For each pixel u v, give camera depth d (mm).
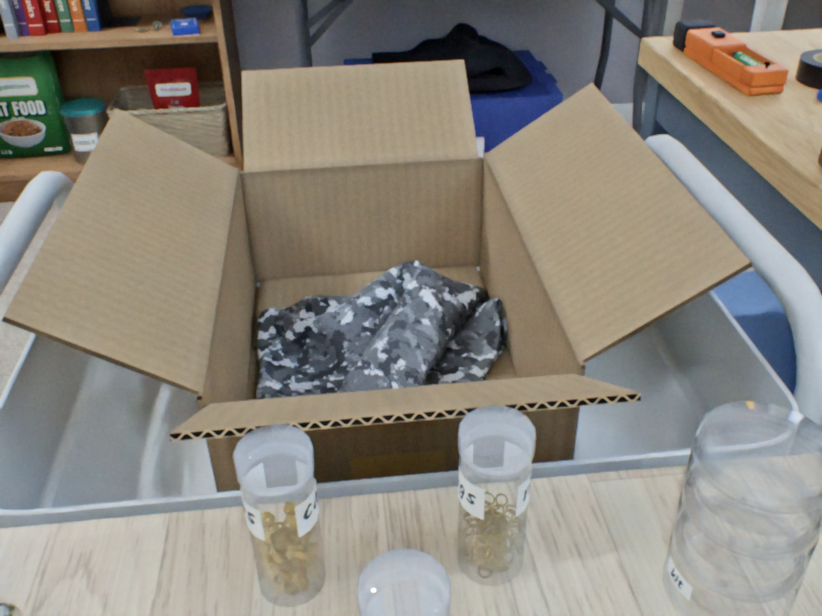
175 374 384
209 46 2333
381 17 2368
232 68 2191
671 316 564
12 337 1736
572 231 476
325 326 552
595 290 428
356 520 317
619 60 2517
